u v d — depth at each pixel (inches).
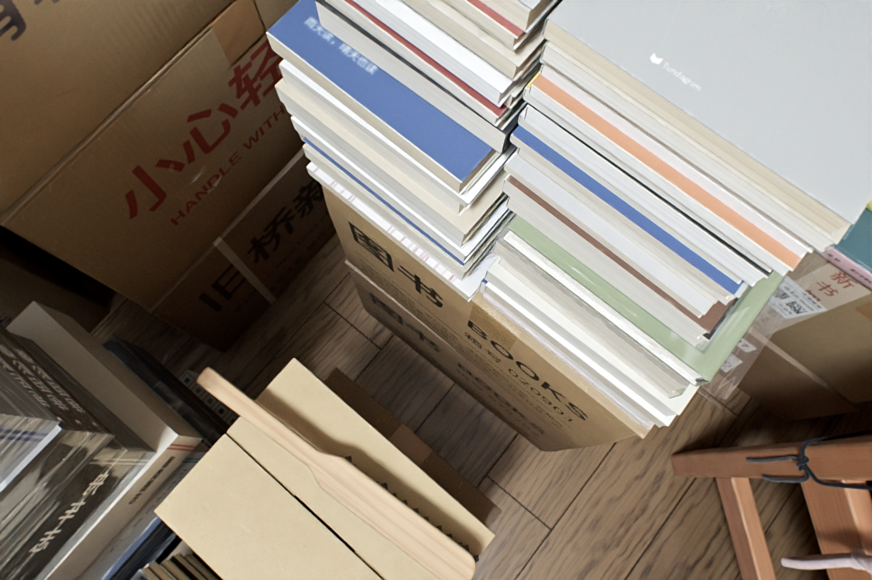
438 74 13.84
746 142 9.99
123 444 20.97
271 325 43.61
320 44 15.98
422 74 14.72
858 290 27.37
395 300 33.28
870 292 26.95
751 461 30.58
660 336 16.04
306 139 21.36
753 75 10.29
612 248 14.92
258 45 25.55
